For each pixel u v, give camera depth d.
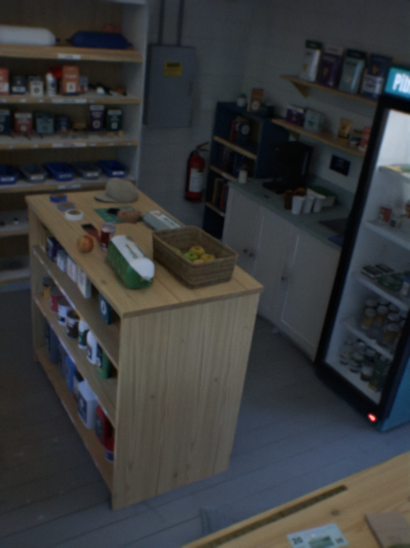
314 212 3.969
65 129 4.254
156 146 4.837
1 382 3.409
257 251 4.238
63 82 3.880
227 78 4.878
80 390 2.968
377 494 1.697
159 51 4.361
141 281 2.271
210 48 4.674
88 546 2.502
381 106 2.938
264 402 3.516
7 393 3.328
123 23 4.201
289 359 3.961
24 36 3.637
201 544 1.479
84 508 2.676
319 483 2.977
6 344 3.751
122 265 2.331
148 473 2.680
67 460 2.926
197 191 5.047
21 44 3.656
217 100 4.927
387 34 3.617
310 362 3.957
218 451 2.874
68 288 2.852
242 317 2.514
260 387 3.644
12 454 2.921
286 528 1.553
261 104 4.522
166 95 4.554
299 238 3.814
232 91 4.960
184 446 2.722
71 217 2.890
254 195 4.155
